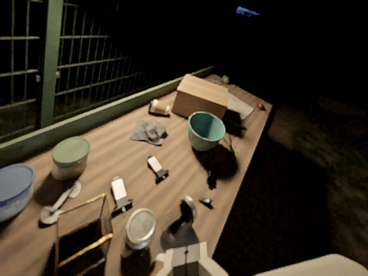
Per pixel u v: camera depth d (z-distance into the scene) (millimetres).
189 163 745
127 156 685
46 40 936
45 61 971
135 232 423
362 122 3323
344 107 3181
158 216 542
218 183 705
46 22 909
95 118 750
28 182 453
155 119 916
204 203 619
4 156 520
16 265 380
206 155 812
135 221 442
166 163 711
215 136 877
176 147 798
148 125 842
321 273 92
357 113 3140
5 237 410
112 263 427
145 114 926
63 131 649
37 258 398
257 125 1173
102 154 660
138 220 446
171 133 865
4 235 412
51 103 1091
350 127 3403
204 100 972
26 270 379
